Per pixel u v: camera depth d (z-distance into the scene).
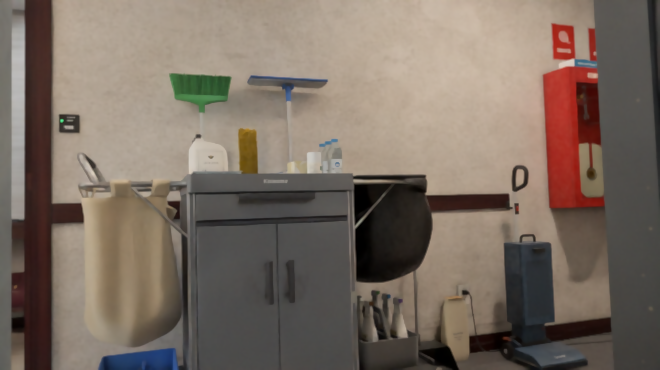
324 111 2.752
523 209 3.175
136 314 1.799
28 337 2.214
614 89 0.877
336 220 2.199
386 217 2.185
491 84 3.144
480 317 3.021
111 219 1.777
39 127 2.262
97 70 2.373
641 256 0.832
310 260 1.980
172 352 2.214
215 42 2.570
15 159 4.072
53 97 2.303
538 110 3.260
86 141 2.339
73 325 2.279
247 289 1.889
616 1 0.872
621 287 0.869
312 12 2.761
